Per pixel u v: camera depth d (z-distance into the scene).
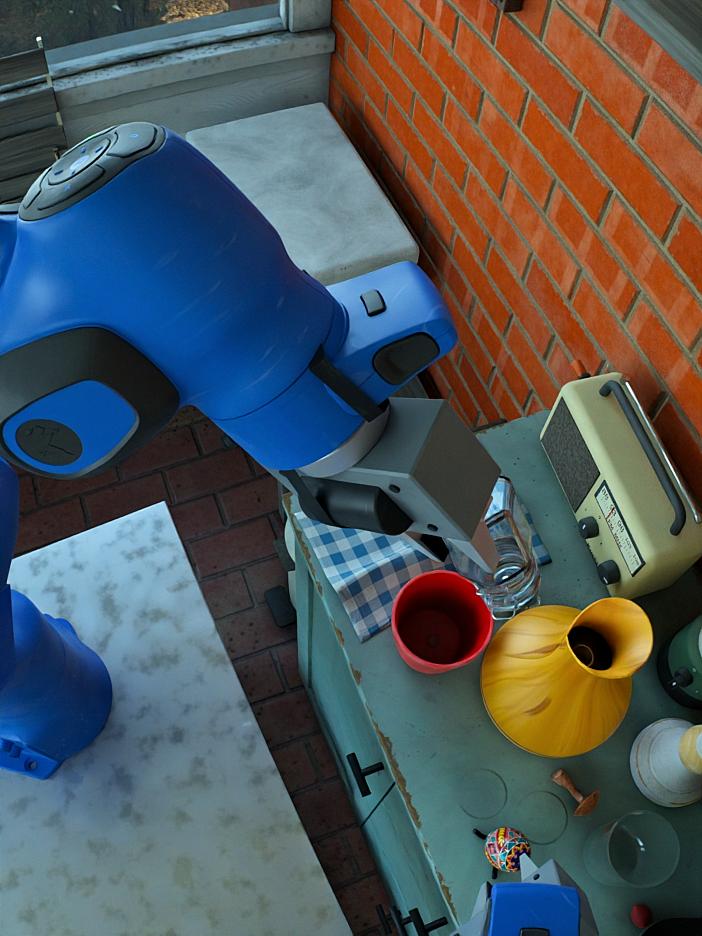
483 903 0.682
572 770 0.845
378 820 1.200
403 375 0.387
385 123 1.487
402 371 0.386
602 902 0.776
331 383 0.370
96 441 0.362
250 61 1.541
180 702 0.877
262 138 1.475
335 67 1.628
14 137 1.439
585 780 0.840
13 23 1.331
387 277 0.407
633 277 0.933
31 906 0.757
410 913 0.893
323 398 0.377
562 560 0.968
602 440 0.895
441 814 0.817
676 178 0.794
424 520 0.440
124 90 1.486
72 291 0.321
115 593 0.934
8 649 0.601
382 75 1.416
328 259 1.324
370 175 1.437
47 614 0.833
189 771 0.840
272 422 0.378
